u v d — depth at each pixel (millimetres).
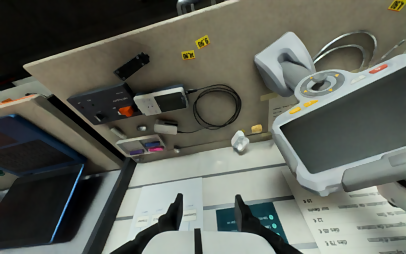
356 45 269
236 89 328
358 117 124
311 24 245
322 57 285
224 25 240
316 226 281
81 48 255
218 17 232
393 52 285
